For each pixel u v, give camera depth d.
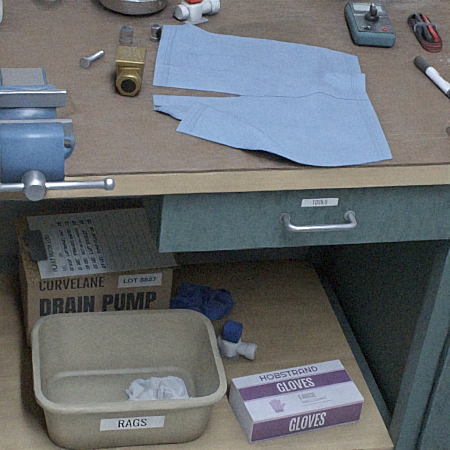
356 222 1.787
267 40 2.018
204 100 1.806
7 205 2.432
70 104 1.755
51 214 2.357
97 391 2.214
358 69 1.958
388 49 2.045
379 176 1.714
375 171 1.707
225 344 2.327
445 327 2.000
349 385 2.213
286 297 2.532
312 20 2.118
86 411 1.986
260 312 2.477
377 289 2.343
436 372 2.070
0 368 2.244
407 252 2.174
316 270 2.656
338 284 2.591
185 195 1.682
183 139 1.701
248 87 1.859
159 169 1.623
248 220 1.737
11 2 2.047
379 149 1.731
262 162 1.668
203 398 2.033
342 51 2.018
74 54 1.899
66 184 1.458
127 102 1.779
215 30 2.037
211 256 2.641
